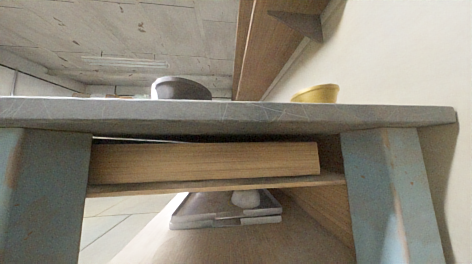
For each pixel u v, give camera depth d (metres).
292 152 0.205
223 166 0.191
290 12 0.306
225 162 0.192
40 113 0.090
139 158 0.180
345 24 0.253
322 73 0.316
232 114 0.105
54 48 1.540
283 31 0.357
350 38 0.244
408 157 0.141
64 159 0.133
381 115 0.120
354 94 0.238
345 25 0.253
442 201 0.142
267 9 0.298
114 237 0.629
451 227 0.137
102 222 0.756
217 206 0.348
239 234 0.262
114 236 0.636
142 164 0.179
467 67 0.126
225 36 1.411
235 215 0.275
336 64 0.276
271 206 0.343
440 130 0.143
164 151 0.184
